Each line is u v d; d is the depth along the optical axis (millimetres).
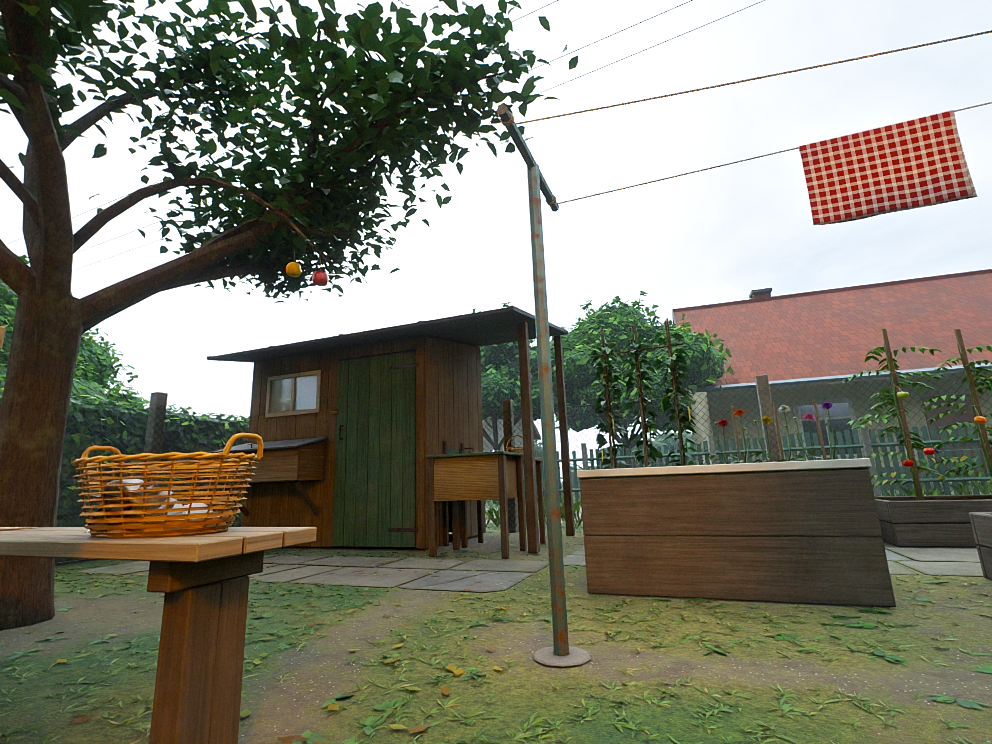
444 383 4732
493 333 4845
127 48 2957
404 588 2649
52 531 1280
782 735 1032
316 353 4908
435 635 1800
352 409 4603
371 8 1994
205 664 955
